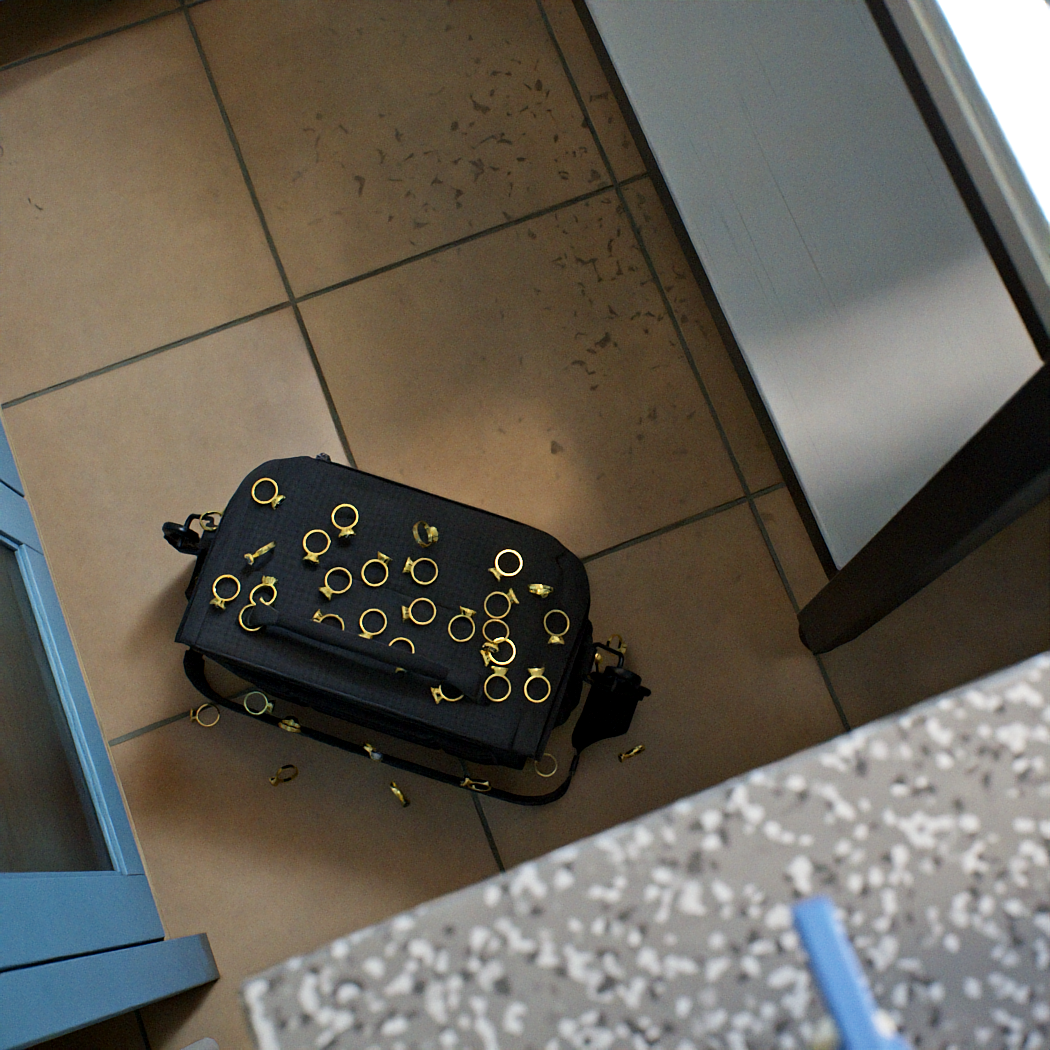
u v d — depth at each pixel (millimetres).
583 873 439
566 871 439
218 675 1310
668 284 1397
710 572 1337
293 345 1378
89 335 1377
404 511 1123
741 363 1160
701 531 1345
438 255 1400
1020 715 451
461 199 1414
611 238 1407
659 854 440
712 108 1183
